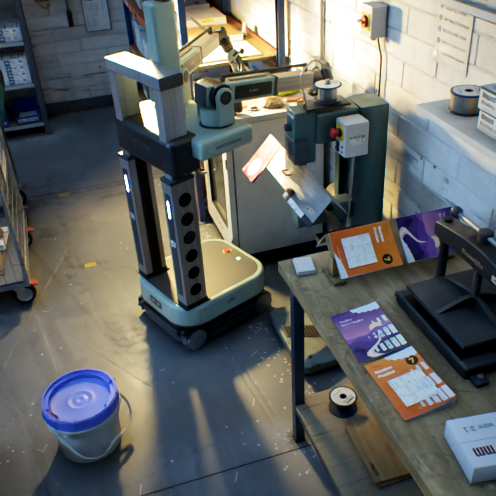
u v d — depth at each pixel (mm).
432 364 1742
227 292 3094
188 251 2841
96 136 5483
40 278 3724
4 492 2499
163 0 2474
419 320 1850
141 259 3179
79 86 5915
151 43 2549
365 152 2500
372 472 2206
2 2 5362
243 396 2862
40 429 2760
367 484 2194
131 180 2918
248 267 3254
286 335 2920
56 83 5838
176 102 2493
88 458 2490
